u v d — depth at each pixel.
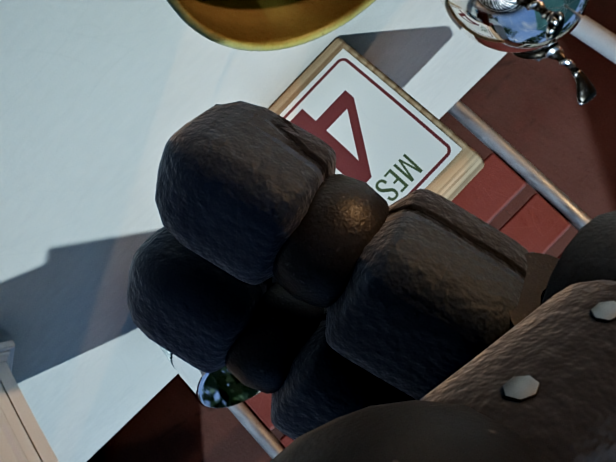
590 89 0.265
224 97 0.309
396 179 0.305
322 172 0.073
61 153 0.271
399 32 0.354
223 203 0.070
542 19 0.243
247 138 0.072
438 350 0.068
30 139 0.257
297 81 0.328
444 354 0.068
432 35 0.373
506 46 0.260
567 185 1.402
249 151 0.071
